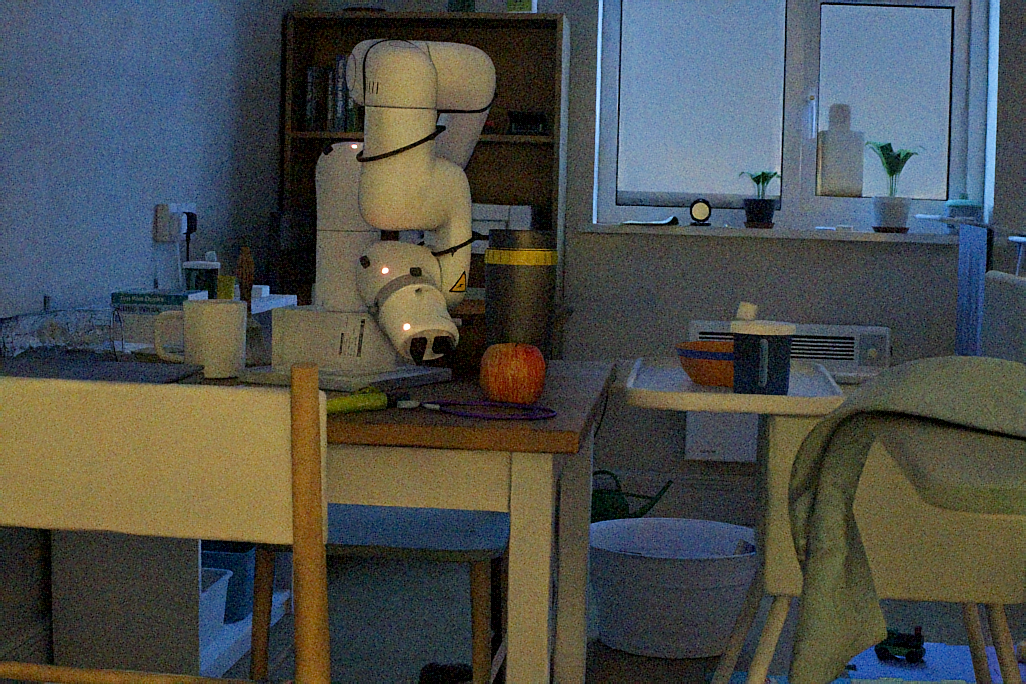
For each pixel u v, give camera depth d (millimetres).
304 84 5023
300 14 4847
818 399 1853
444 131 2021
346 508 2807
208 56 4159
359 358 2056
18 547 3070
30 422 1372
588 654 3612
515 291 1998
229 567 3557
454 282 1874
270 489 1357
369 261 1856
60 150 3209
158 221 3819
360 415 1799
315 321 2058
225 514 1366
